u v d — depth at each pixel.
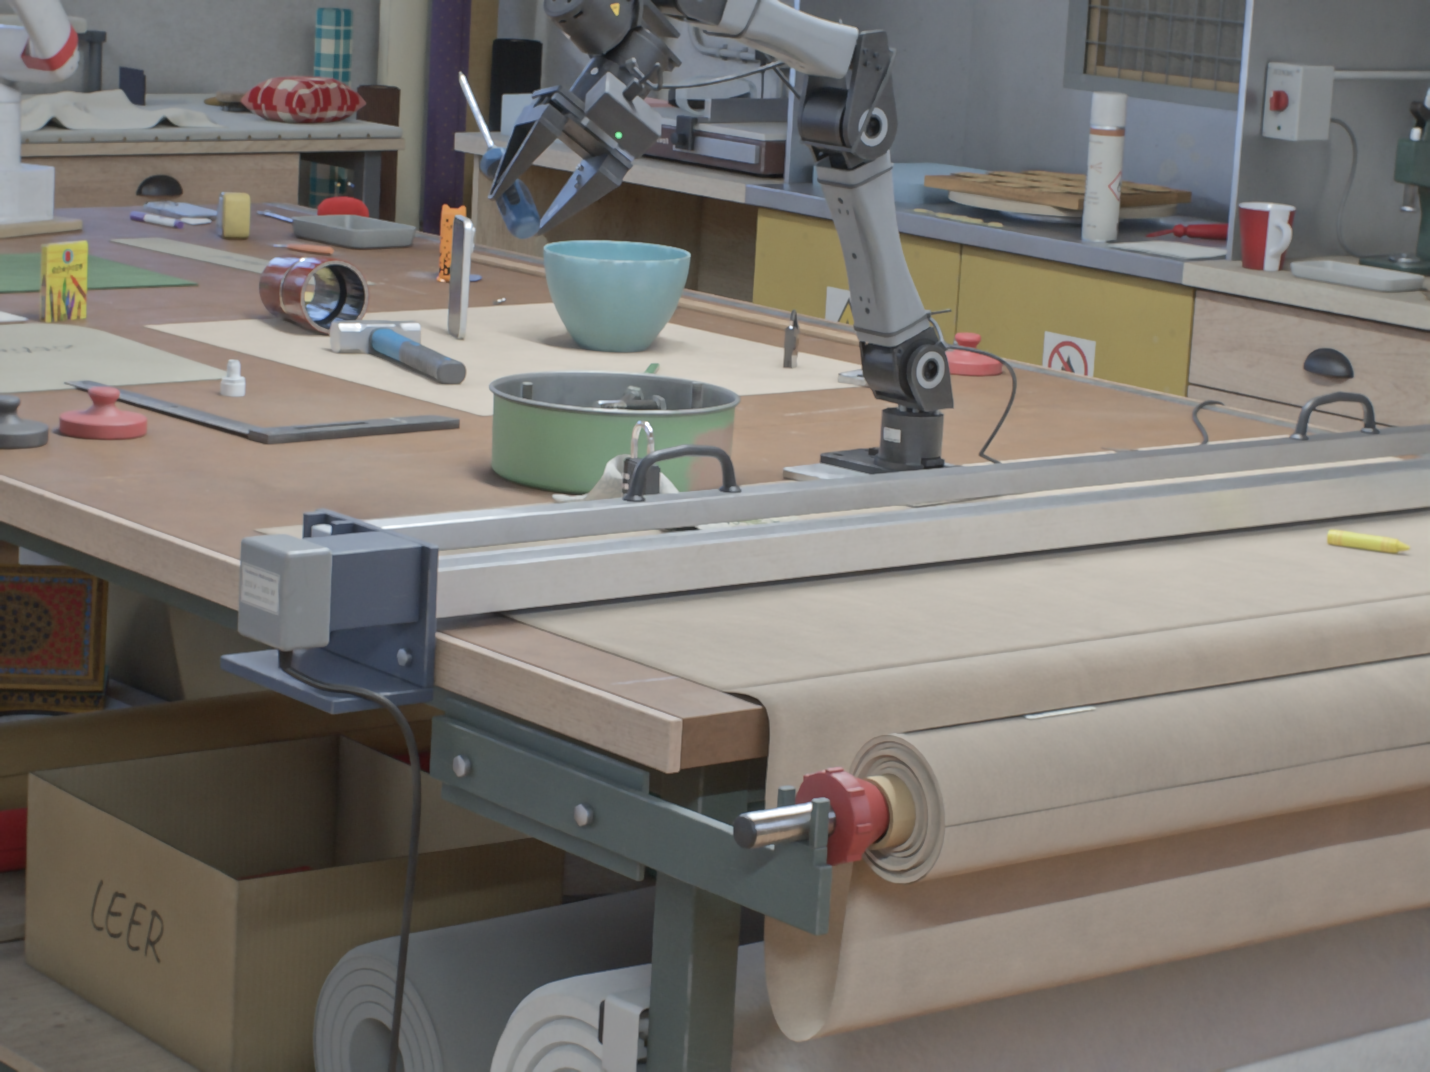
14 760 4.567
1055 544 3.415
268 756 4.204
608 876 4.525
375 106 7.789
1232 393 5.859
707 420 3.628
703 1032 2.909
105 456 3.667
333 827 4.276
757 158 6.786
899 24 6.861
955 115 6.993
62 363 4.214
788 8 3.507
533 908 3.896
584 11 3.358
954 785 2.636
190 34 7.951
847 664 2.946
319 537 2.956
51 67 5.315
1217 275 5.813
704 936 2.890
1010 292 6.226
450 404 4.091
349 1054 3.526
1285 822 3.031
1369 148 6.083
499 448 3.663
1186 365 5.923
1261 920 3.051
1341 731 2.891
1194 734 2.796
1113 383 4.536
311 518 3.051
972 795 2.644
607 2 3.369
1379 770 2.927
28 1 5.209
